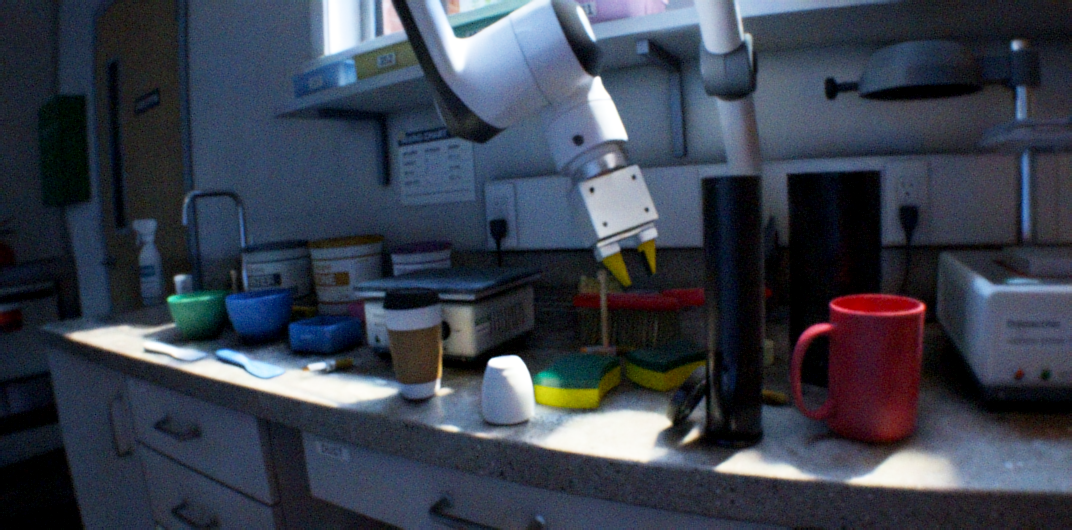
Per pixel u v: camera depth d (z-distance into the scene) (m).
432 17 0.517
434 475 0.589
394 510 0.628
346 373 0.747
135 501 1.052
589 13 0.857
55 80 2.522
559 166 0.664
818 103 0.906
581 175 0.652
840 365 0.443
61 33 2.467
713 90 0.703
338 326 0.860
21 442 2.367
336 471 0.670
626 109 1.076
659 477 0.445
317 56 1.442
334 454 0.666
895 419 0.416
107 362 0.974
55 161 2.254
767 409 0.523
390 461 0.619
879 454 0.403
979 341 0.447
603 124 0.639
